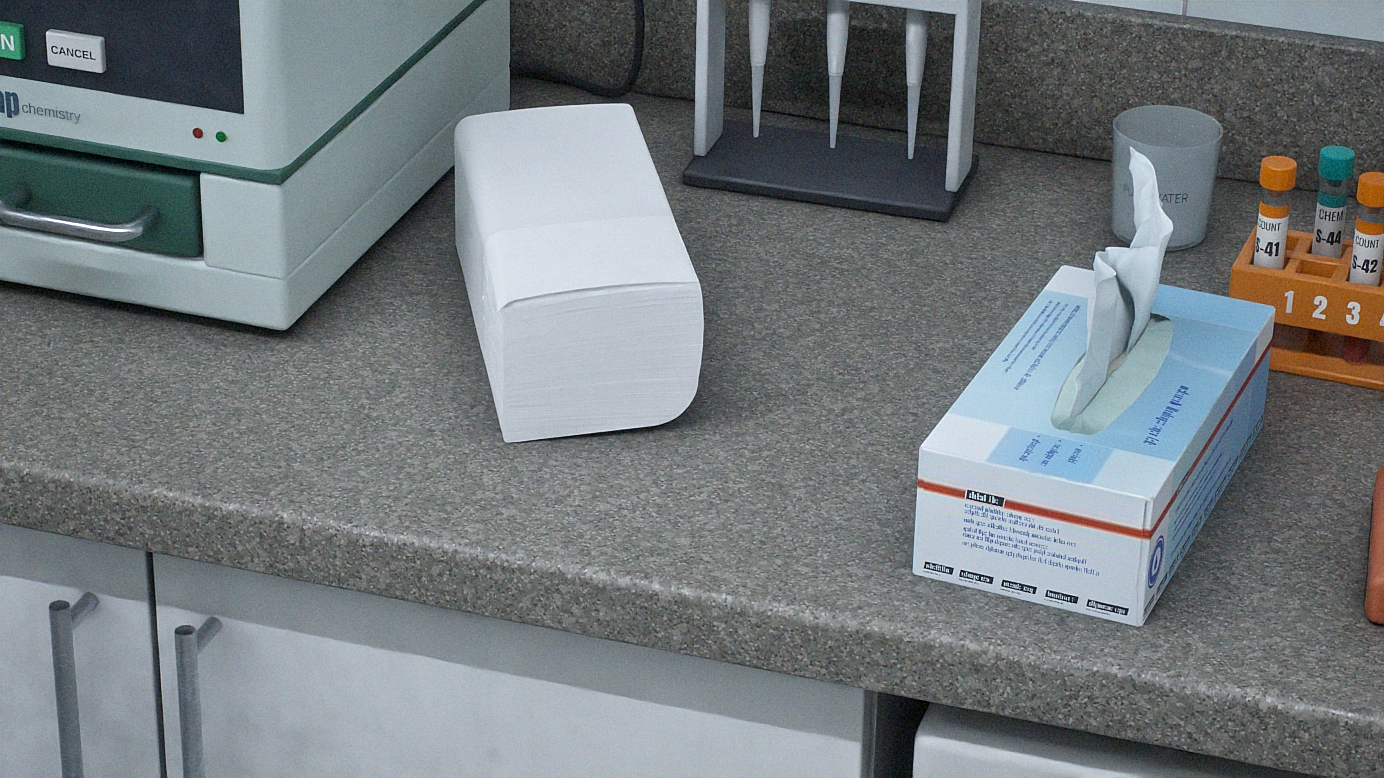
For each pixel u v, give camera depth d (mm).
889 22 2162
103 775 1896
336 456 1800
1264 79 2099
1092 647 1645
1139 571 1649
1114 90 2133
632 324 1795
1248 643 1651
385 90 1980
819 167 2118
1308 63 2085
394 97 1998
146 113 1872
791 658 1684
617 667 1751
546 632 1756
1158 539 1657
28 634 1868
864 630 1664
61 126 1895
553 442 1818
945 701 1666
